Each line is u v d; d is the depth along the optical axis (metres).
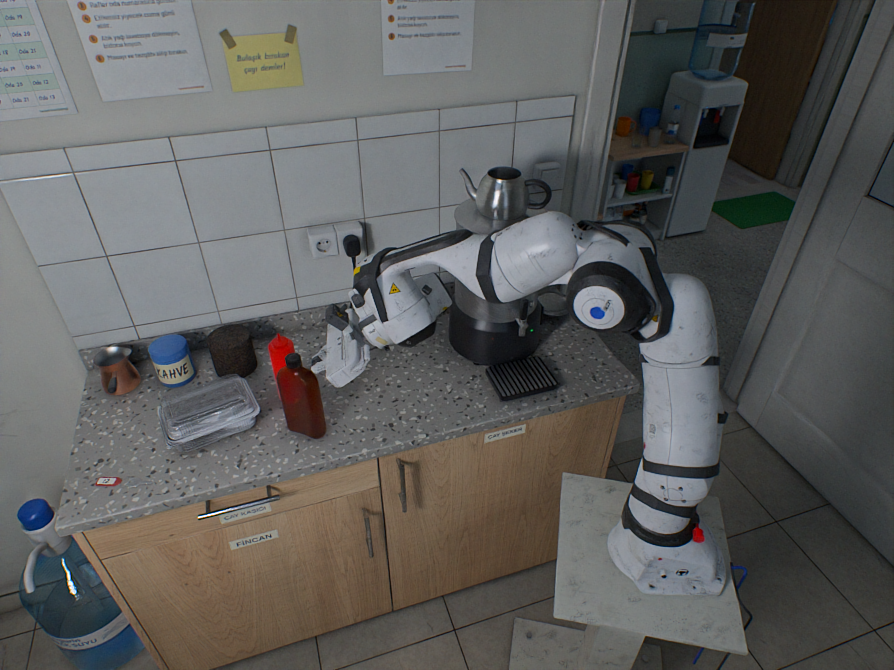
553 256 0.856
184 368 1.435
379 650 1.833
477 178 1.544
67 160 1.219
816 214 2.118
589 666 1.435
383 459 1.384
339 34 1.250
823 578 2.021
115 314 1.447
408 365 1.517
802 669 1.790
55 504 1.742
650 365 0.896
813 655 1.822
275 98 1.284
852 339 2.032
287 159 1.360
